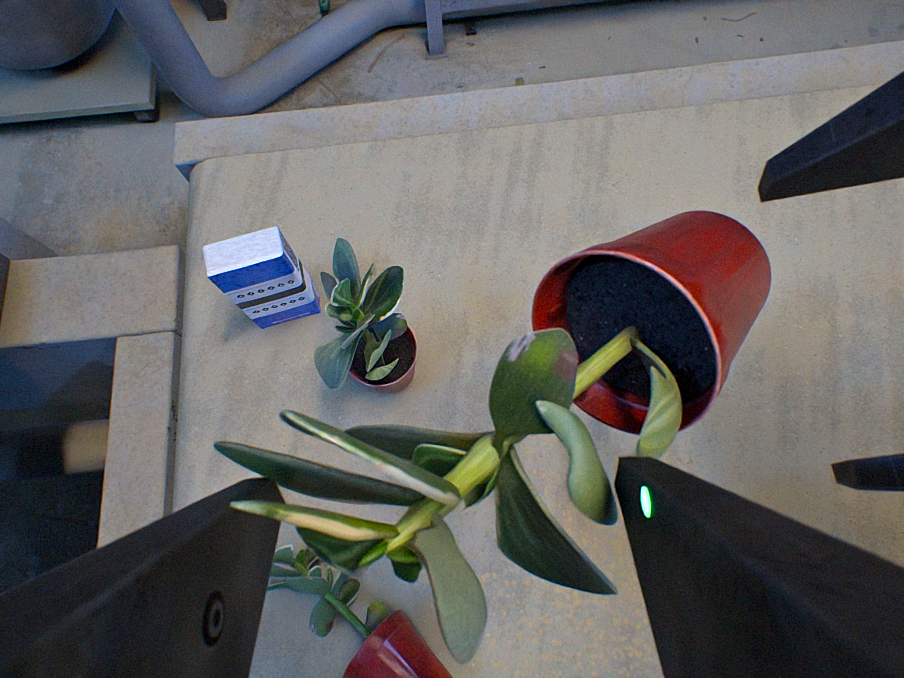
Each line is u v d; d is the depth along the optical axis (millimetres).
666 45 1674
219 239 549
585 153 554
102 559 85
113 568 81
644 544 114
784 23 1673
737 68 593
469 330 509
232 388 506
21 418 1456
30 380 751
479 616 118
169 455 599
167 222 1597
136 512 577
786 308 499
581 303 182
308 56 1622
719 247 165
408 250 535
